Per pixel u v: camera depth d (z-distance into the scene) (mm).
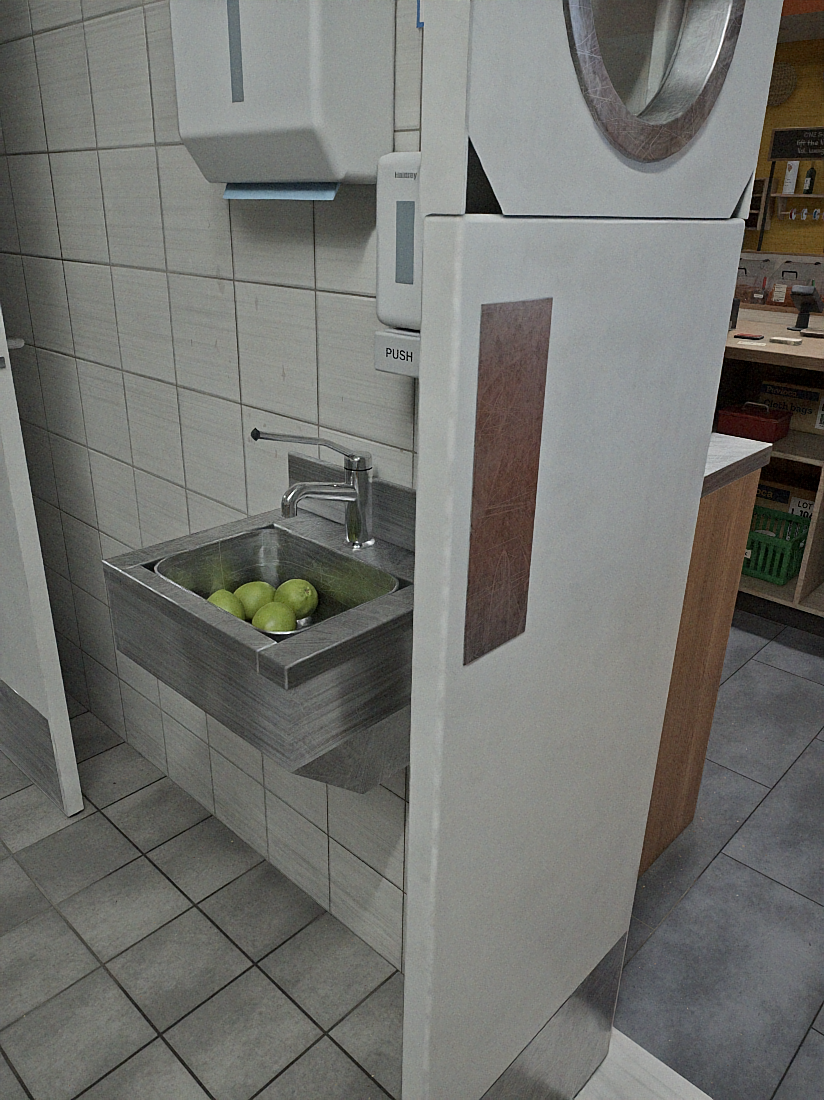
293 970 1519
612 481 810
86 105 1469
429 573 664
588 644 873
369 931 1557
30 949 1549
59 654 2322
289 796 1630
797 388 2899
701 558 1491
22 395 2014
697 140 747
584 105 612
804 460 2622
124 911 1638
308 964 1532
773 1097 1316
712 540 1506
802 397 2894
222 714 1001
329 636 933
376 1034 1405
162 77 1296
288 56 916
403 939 1482
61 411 1883
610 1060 1367
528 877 928
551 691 841
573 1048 1216
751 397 3314
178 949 1557
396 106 996
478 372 607
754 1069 1359
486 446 640
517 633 755
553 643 815
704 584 1539
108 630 2034
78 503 1955
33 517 1616
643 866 1744
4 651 1854
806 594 2793
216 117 1028
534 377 661
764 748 2181
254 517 1282
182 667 1043
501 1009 978
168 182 1360
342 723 969
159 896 1675
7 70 1635
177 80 1062
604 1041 1323
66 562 2104
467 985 890
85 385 1765
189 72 1041
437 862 768
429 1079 887
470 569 671
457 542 649
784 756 2150
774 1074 1351
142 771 2042
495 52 530
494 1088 1030
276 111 952
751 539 3208
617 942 1228
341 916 1615
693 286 821
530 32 548
